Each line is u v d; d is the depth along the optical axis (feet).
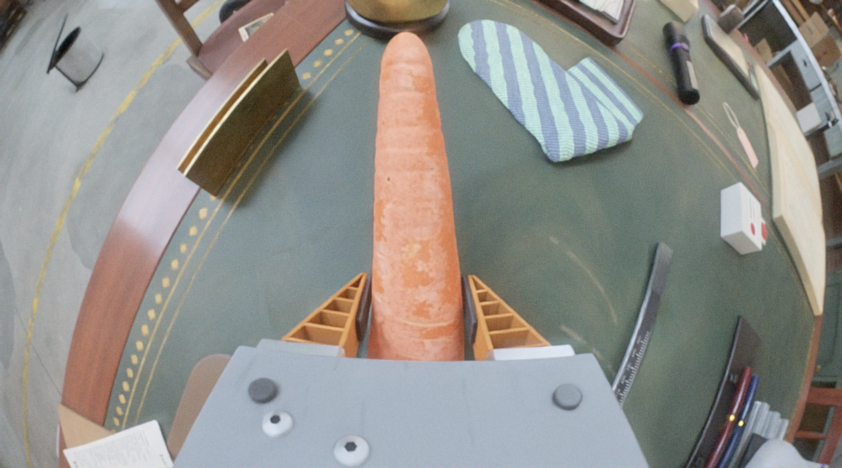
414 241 0.365
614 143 0.666
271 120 0.648
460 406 0.180
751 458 0.482
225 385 0.181
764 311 0.678
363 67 0.691
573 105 0.680
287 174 0.627
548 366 0.208
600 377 0.192
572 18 0.785
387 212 0.367
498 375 0.203
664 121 0.756
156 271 0.564
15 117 2.975
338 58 0.692
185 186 0.603
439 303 0.377
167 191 0.597
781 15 2.767
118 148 3.114
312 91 0.669
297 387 0.189
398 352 0.381
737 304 0.668
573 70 0.732
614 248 0.656
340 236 0.613
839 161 1.381
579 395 0.174
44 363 2.344
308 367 0.206
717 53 0.924
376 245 0.391
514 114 0.689
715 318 0.650
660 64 0.817
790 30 2.826
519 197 0.657
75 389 0.466
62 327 2.547
